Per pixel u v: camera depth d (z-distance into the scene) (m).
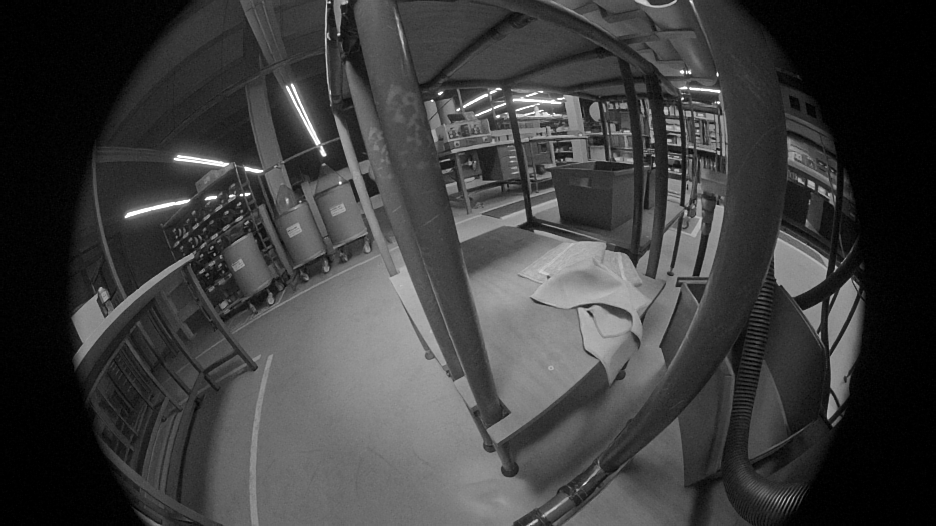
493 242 0.744
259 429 0.653
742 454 0.051
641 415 0.117
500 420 0.276
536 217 0.877
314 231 2.002
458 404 0.707
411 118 0.099
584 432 0.517
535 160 3.837
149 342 0.437
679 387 0.081
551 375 0.300
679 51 0.105
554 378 0.294
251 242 1.638
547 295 0.425
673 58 0.161
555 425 0.565
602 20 0.150
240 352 0.941
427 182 0.120
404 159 0.111
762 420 0.081
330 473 0.514
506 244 0.708
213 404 0.768
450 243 0.142
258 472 0.463
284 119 7.000
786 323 0.094
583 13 0.142
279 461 0.529
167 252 2.746
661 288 0.374
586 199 0.664
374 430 0.661
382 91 0.089
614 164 0.753
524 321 0.407
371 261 2.078
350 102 0.431
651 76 0.189
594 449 0.464
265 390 0.872
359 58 0.121
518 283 0.513
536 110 3.034
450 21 0.206
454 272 0.152
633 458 0.165
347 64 0.123
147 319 1.637
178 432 0.347
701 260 0.259
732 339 0.051
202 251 1.729
